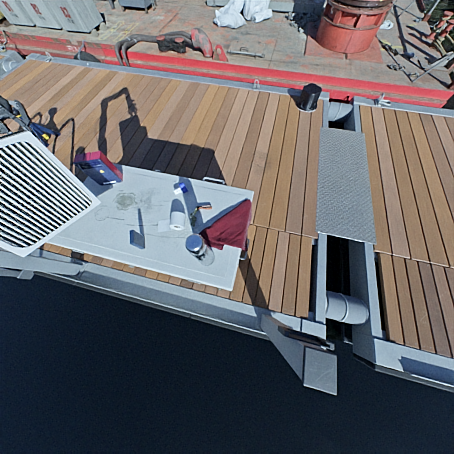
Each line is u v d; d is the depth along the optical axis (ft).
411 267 4.045
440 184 5.034
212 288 3.865
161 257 2.288
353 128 6.188
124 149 5.656
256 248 4.247
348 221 4.527
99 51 8.677
